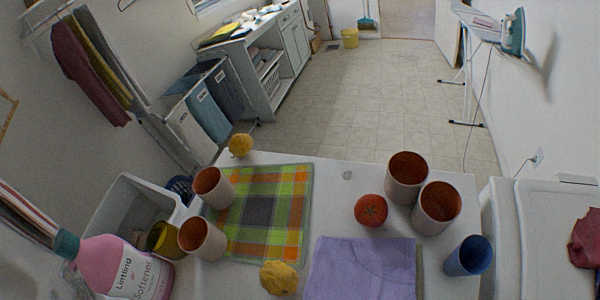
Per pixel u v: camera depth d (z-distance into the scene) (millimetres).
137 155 1331
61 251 173
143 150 1377
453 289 241
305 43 2556
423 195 342
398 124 1664
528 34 599
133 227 877
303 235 393
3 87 350
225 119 1712
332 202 426
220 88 1615
